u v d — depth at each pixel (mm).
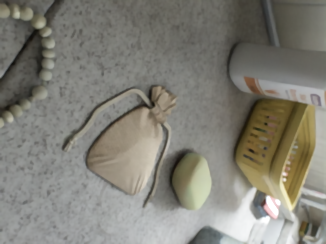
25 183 202
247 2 397
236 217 613
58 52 196
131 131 264
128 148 261
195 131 376
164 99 296
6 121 174
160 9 264
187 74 326
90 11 207
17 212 203
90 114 232
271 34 481
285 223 1360
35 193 211
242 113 488
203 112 379
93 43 216
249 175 546
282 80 363
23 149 194
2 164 186
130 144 262
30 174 203
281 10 438
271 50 370
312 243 967
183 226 421
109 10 220
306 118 545
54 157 215
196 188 359
